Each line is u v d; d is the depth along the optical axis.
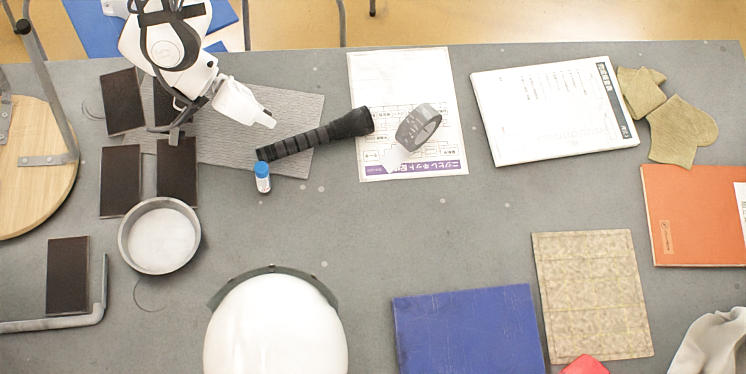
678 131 1.690
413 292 1.531
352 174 1.634
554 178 1.641
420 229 1.586
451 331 1.469
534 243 1.575
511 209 1.609
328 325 1.312
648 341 1.494
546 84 1.721
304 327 1.276
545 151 1.652
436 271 1.550
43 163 1.599
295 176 1.623
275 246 1.563
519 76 1.728
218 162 1.632
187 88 1.525
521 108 1.694
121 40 1.477
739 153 1.678
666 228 1.584
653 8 2.760
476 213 1.604
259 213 1.592
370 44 2.658
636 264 1.560
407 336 1.469
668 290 1.543
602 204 1.619
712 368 1.448
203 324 1.493
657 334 1.504
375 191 1.619
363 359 1.473
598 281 1.544
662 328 1.509
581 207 1.615
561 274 1.548
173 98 1.686
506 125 1.675
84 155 1.637
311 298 1.324
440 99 1.714
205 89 1.539
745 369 1.464
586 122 1.684
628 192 1.632
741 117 1.717
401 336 1.469
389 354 1.478
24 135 1.628
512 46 1.778
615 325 1.506
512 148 1.652
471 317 1.479
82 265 1.527
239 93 1.490
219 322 1.303
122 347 1.469
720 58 1.783
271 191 1.613
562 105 1.700
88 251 1.548
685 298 1.536
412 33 2.682
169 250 1.540
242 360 1.250
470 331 1.468
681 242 1.572
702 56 1.784
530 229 1.592
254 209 1.595
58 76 1.717
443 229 1.587
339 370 1.309
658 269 1.561
